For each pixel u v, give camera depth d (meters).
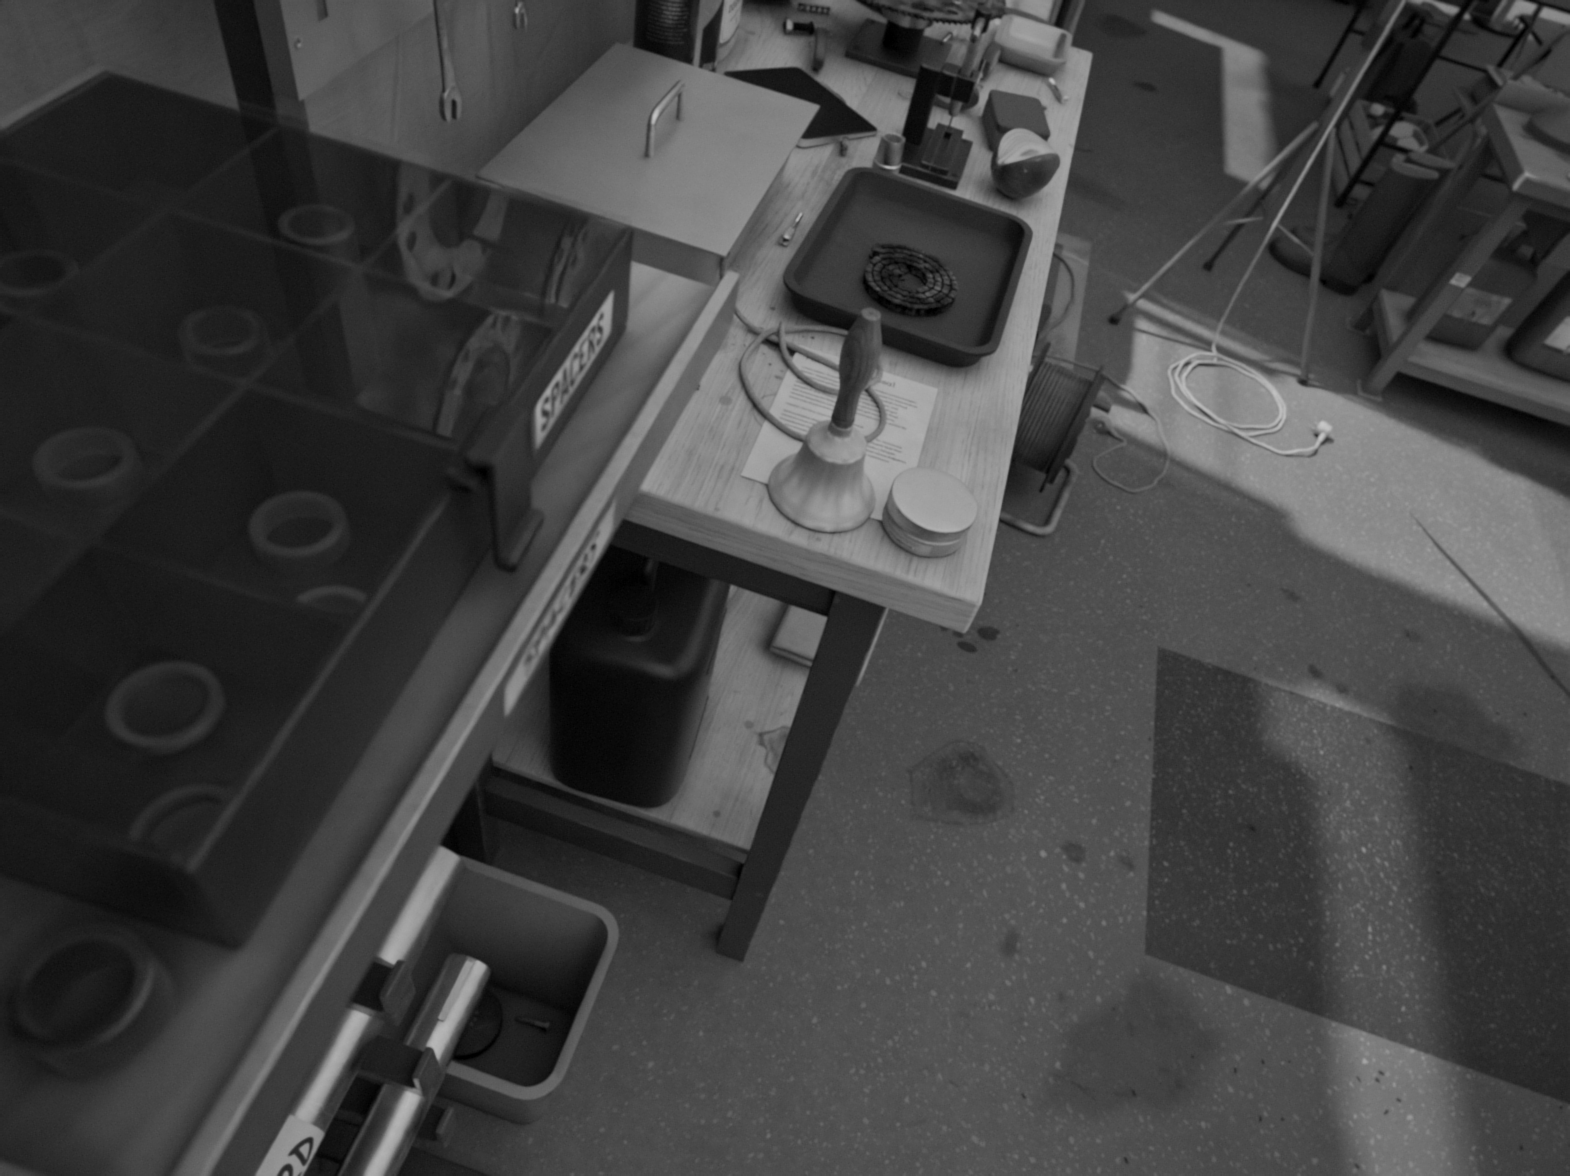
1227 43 4.204
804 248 0.910
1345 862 1.731
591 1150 1.262
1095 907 1.594
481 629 0.360
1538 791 1.909
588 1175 1.245
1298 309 2.903
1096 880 1.625
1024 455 2.032
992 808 1.675
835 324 0.885
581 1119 1.282
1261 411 2.544
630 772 1.218
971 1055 1.417
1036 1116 1.381
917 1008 1.445
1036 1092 1.401
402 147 0.916
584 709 1.132
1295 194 3.389
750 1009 1.403
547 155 0.841
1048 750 1.769
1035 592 2.006
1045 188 1.130
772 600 1.548
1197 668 1.953
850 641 0.860
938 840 1.620
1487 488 2.506
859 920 1.513
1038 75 1.328
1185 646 1.985
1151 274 2.881
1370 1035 1.541
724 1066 1.351
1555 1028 1.603
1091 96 3.607
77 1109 0.251
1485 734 1.978
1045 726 1.801
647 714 1.116
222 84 0.685
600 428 0.436
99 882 0.262
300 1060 0.272
